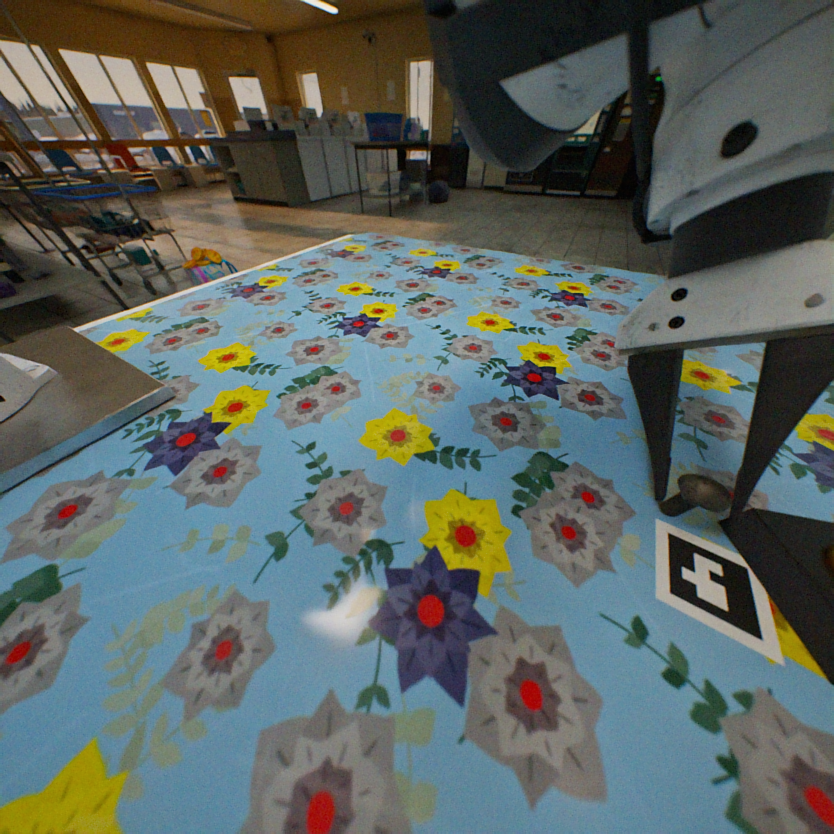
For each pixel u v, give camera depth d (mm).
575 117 143
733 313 156
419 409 303
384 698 148
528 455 259
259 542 205
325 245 762
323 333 421
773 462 252
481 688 150
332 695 148
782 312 142
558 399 314
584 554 198
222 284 563
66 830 120
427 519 216
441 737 138
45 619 172
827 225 1500
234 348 393
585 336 412
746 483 173
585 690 149
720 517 216
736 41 120
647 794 126
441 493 232
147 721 142
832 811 122
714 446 266
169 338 413
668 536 206
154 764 132
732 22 116
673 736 138
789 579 169
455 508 223
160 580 187
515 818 121
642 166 156
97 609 176
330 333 421
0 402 269
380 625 170
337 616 173
